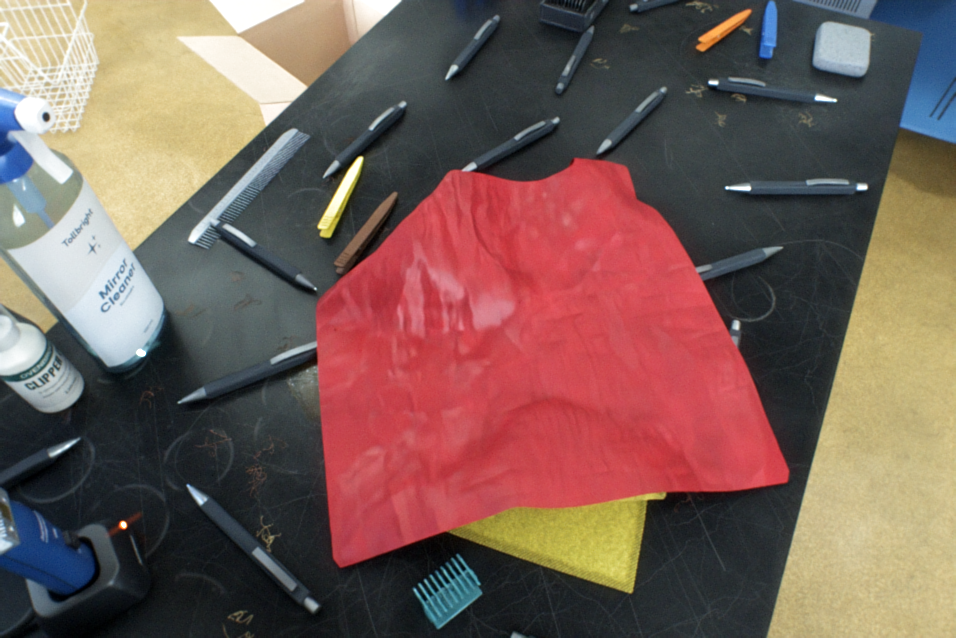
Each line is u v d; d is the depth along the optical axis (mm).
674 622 454
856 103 765
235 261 641
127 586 448
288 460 524
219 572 476
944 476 1391
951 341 1580
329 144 735
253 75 1408
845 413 1476
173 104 2116
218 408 551
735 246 645
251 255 645
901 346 1573
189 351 583
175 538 490
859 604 1251
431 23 866
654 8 880
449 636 451
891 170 1911
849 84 785
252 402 554
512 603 462
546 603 462
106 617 452
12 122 380
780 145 726
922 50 1856
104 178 1927
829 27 820
